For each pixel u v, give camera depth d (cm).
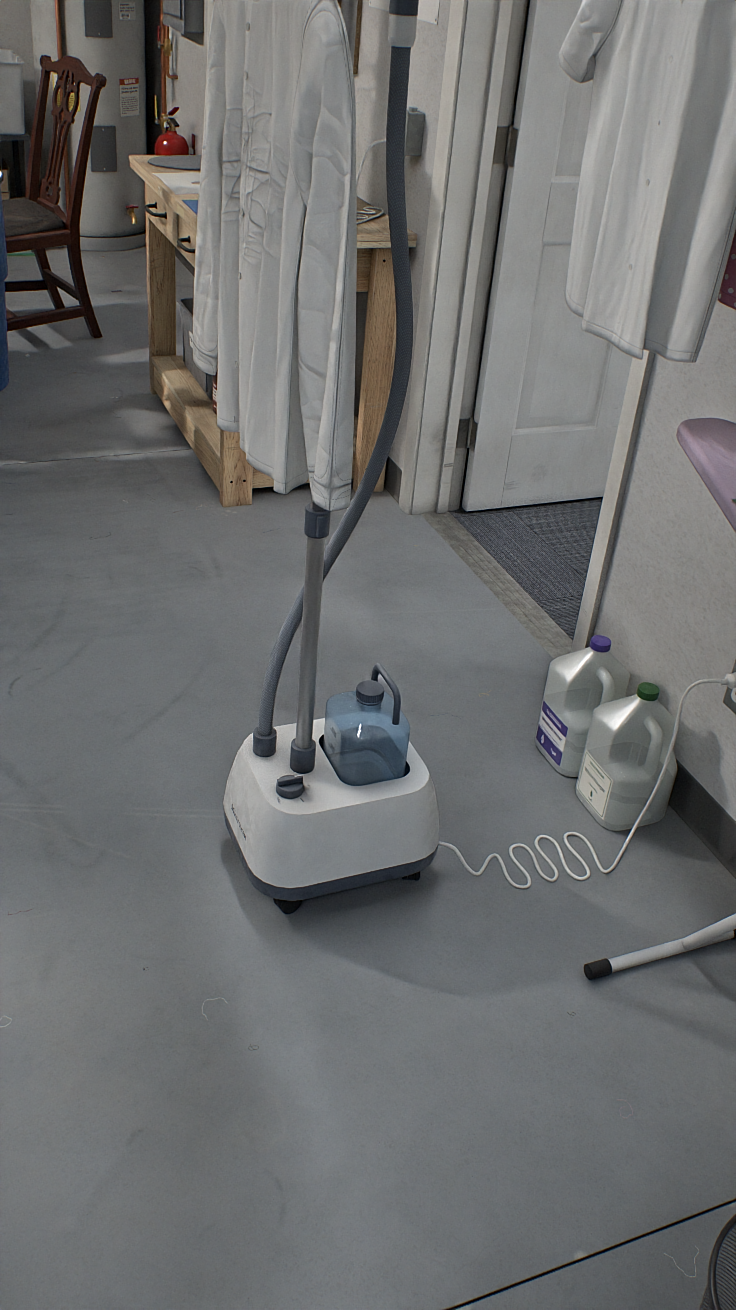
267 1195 159.5
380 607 295.3
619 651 248.5
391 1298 148.9
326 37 118.2
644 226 165.3
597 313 177.6
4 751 235.4
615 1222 160.2
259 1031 182.6
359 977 193.4
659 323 168.8
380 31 313.6
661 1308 150.5
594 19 168.7
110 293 499.9
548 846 224.5
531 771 243.7
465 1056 181.7
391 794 197.5
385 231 307.5
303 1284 149.6
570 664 236.6
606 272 174.2
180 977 190.4
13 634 271.5
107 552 308.0
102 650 268.9
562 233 304.9
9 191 579.9
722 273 155.9
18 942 193.8
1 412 381.4
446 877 215.1
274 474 151.0
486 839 224.7
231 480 331.6
